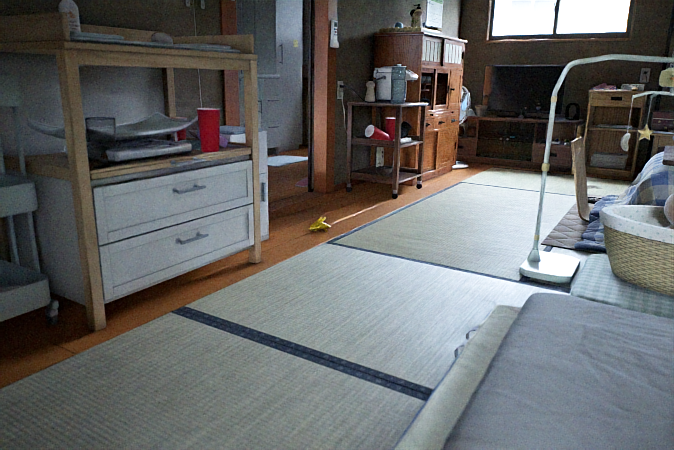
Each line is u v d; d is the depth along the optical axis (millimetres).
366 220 2991
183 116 2491
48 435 1170
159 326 1687
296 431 1199
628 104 4407
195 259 1957
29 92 1848
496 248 2537
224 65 1936
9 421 1214
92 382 1374
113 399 1304
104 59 1529
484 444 904
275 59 5297
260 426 1214
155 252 1798
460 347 1590
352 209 3237
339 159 3756
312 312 1808
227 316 1766
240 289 1991
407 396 1339
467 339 1562
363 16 3732
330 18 3365
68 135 1489
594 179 4403
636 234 1879
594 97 4528
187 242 1864
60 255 1673
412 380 1411
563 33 4891
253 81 2074
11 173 1723
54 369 1431
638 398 1050
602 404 1027
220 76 2653
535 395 1048
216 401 1304
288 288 2009
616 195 3645
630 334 1311
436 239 2663
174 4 2349
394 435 1192
